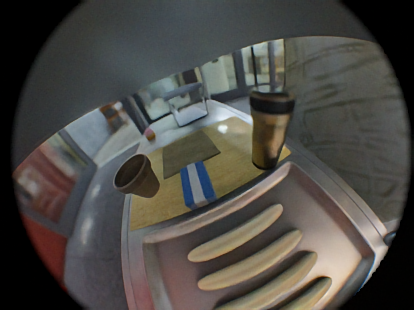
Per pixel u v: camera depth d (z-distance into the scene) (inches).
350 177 6.14
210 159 11.69
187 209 8.02
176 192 9.53
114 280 4.82
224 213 6.98
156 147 17.20
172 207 8.41
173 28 2.46
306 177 6.22
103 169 29.96
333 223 3.52
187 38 3.98
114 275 5.48
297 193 6.37
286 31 3.18
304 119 11.13
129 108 23.50
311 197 5.64
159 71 11.10
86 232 10.69
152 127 26.47
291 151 9.52
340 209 3.36
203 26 2.93
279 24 2.49
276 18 1.97
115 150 39.90
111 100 11.31
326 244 2.89
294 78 9.32
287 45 7.04
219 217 6.91
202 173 8.82
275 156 7.33
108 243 9.61
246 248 4.91
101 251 8.15
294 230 4.33
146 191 8.34
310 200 5.55
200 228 6.61
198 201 7.02
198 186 7.94
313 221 4.44
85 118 44.34
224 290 3.07
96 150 51.93
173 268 4.51
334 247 2.40
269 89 4.75
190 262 4.81
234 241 4.92
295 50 6.65
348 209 3.43
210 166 10.95
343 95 4.64
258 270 3.28
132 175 9.55
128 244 5.98
